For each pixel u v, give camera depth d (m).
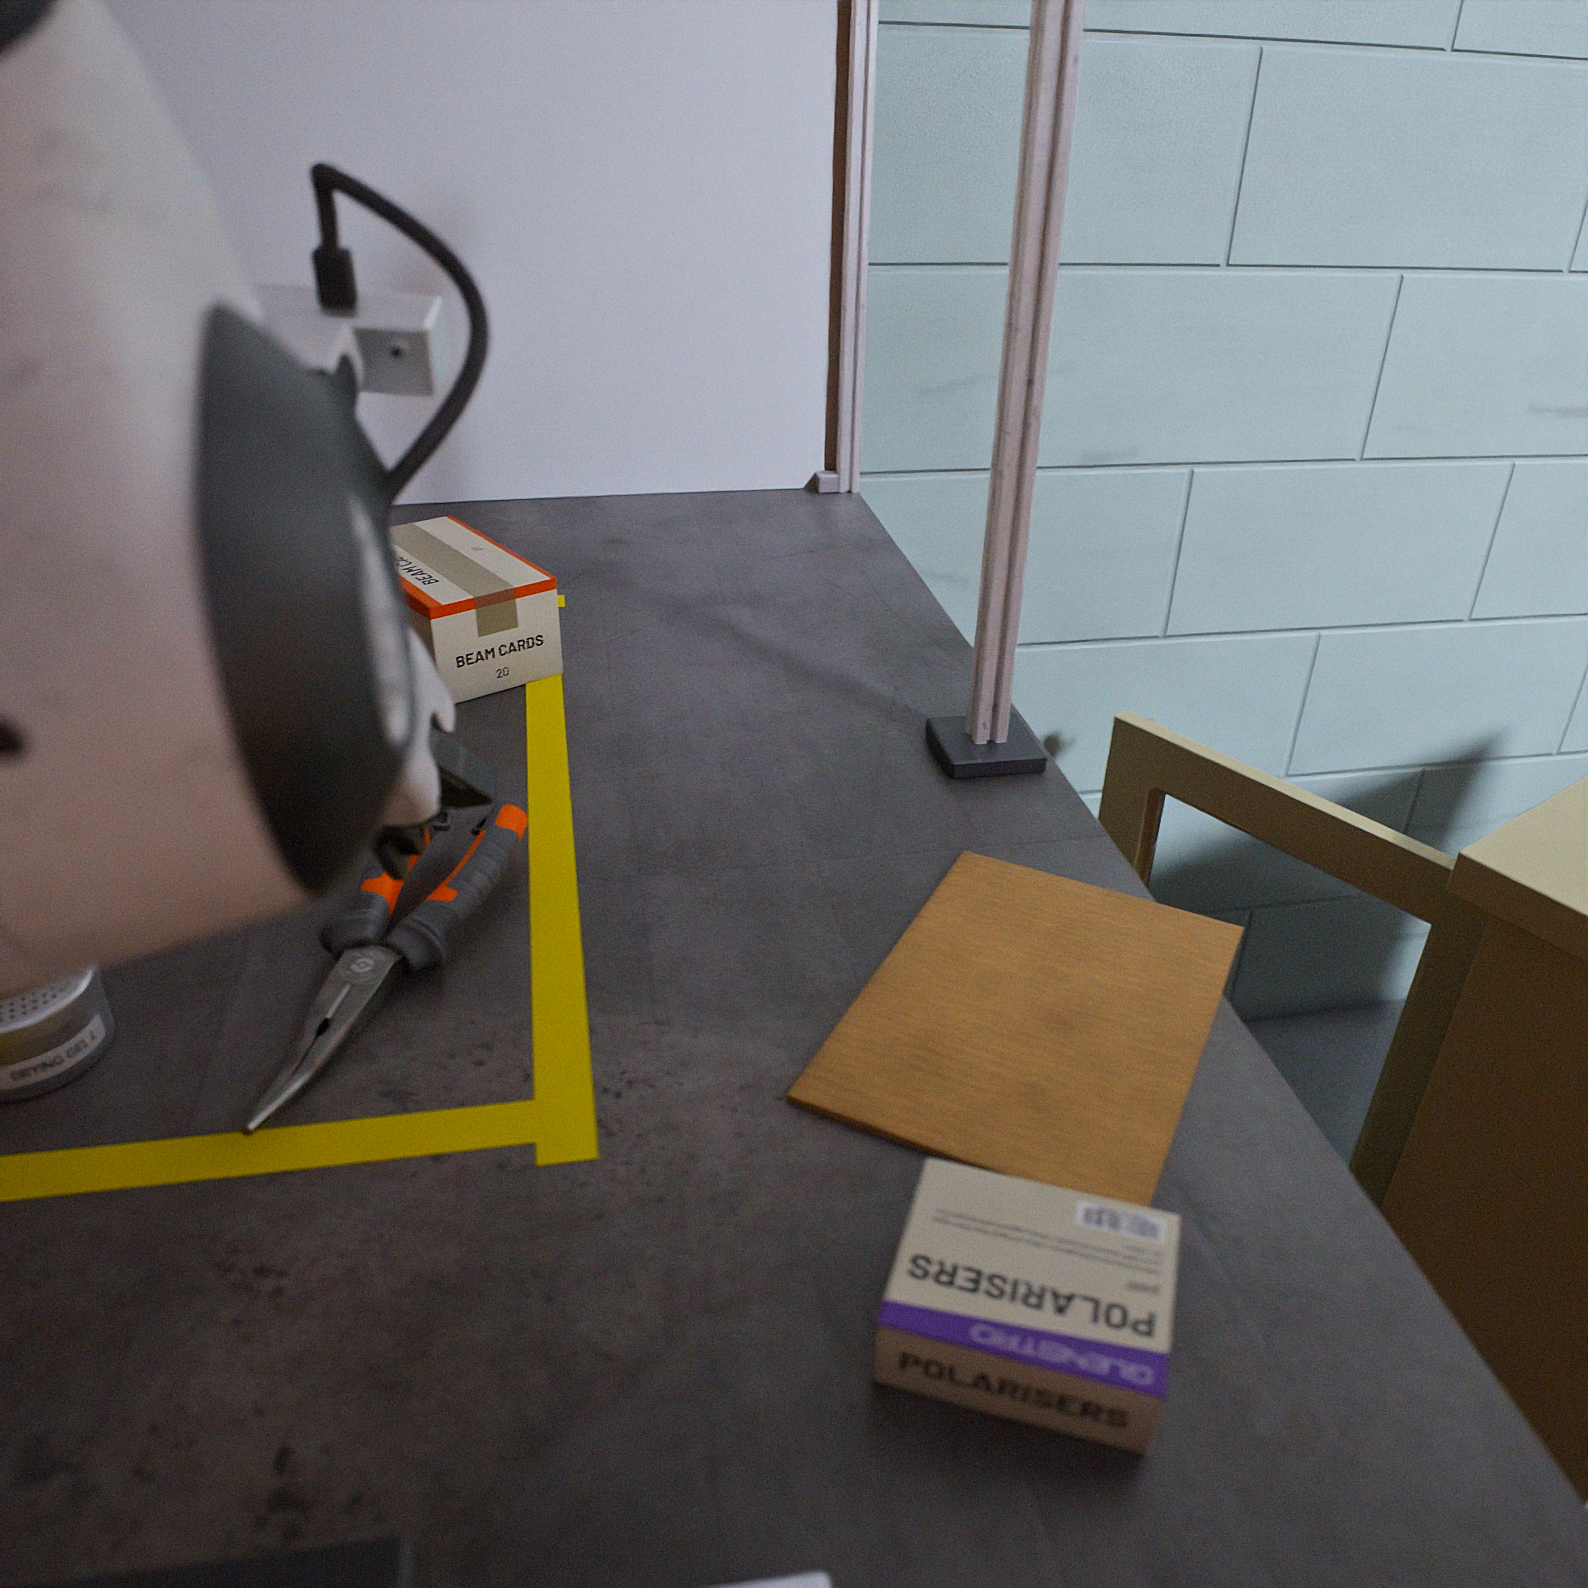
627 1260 0.454
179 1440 0.389
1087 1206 0.441
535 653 0.854
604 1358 0.420
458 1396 0.406
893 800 0.737
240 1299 0.435
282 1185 0.480
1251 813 1.316
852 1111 0.516
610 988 0.586
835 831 0.706
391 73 1.010
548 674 0.867
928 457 1.314
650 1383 0.412
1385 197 1.260
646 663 0.892
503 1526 0.369
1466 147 1.248
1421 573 1.496
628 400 1.178
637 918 0.633
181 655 0.189
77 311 0.193
